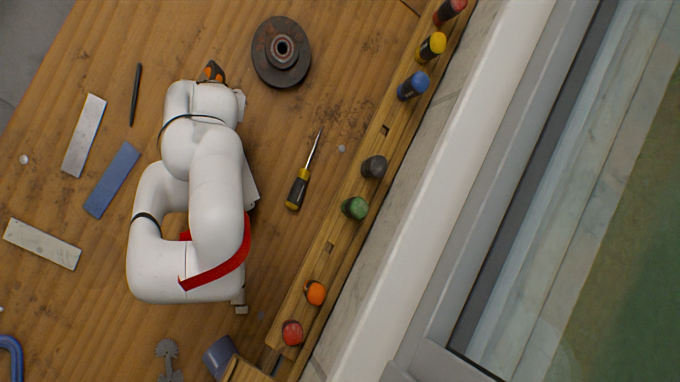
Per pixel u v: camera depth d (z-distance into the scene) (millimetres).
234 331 1258
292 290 987
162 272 798
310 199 1299
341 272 996
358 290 916
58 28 2013
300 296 990
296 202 1261
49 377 1174
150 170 953
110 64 1205
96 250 1196
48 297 1175
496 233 636
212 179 793
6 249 1158
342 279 996
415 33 1041
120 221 1207
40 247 1167
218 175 800
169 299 814
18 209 1163
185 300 822
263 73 1247
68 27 1187
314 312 995
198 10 1246
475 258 631
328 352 910
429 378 559
